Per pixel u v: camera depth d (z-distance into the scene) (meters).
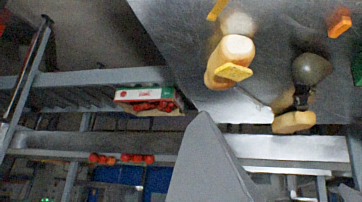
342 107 0.750
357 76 0.494
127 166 4.560
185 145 0.096
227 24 0.435
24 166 5.300
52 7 1.609
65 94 1.752
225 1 0.380
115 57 2.162
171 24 0.448
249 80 0.632
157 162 1.692
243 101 0.773
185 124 4.111
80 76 1.503
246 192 0.068
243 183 0.070
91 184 2.161
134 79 1.380
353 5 0.371
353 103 0.715
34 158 1.997
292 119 0.771
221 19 0.424
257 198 0.068
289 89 0.663
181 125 4.196
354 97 0.676
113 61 2.235
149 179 4.344
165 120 3.979
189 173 0.087
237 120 0.969
